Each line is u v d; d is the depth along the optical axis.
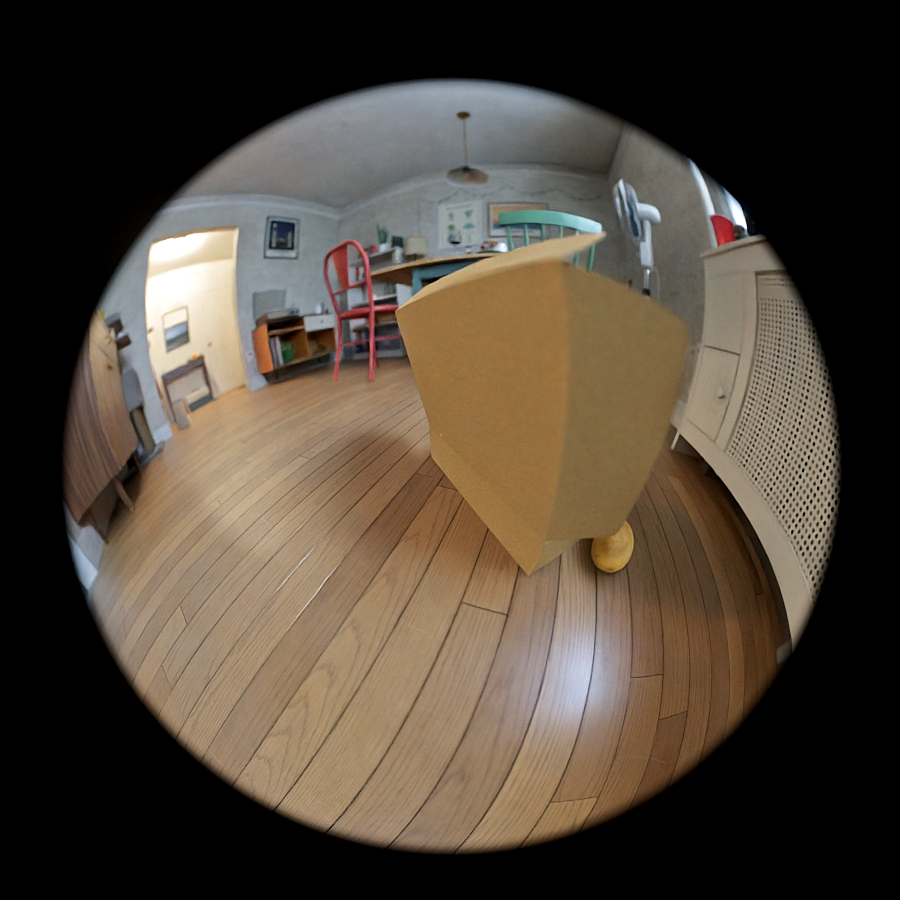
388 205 1.369
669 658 0.106
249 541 0.269
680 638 0.119
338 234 1.720
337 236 1.739
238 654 0.116
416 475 0.433
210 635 0.114
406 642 0.184
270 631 0.161
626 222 0.658
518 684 0.141
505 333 0.125
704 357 0.317
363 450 0.518
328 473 0.439
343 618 0.199
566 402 0.110
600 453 0.123
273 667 0.124
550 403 0.123
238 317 1.214
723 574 0.155
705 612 0.127
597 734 0.067
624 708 0.081
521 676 0.148
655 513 0.314
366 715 0.108
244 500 0.352
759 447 0.145
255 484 0.400
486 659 0.168
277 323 1.537
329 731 0.081
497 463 0.233
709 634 0.095
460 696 0.135
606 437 0.114
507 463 0.213
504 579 0.250
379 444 0.542
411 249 1.527
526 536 0.237
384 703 0.123
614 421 0.106
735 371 0.195
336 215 1.472
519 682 0.143
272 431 0.663
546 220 0.438
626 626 0.167
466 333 0.164
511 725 0.103
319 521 0.325
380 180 0.982
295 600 0.206
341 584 0.237
